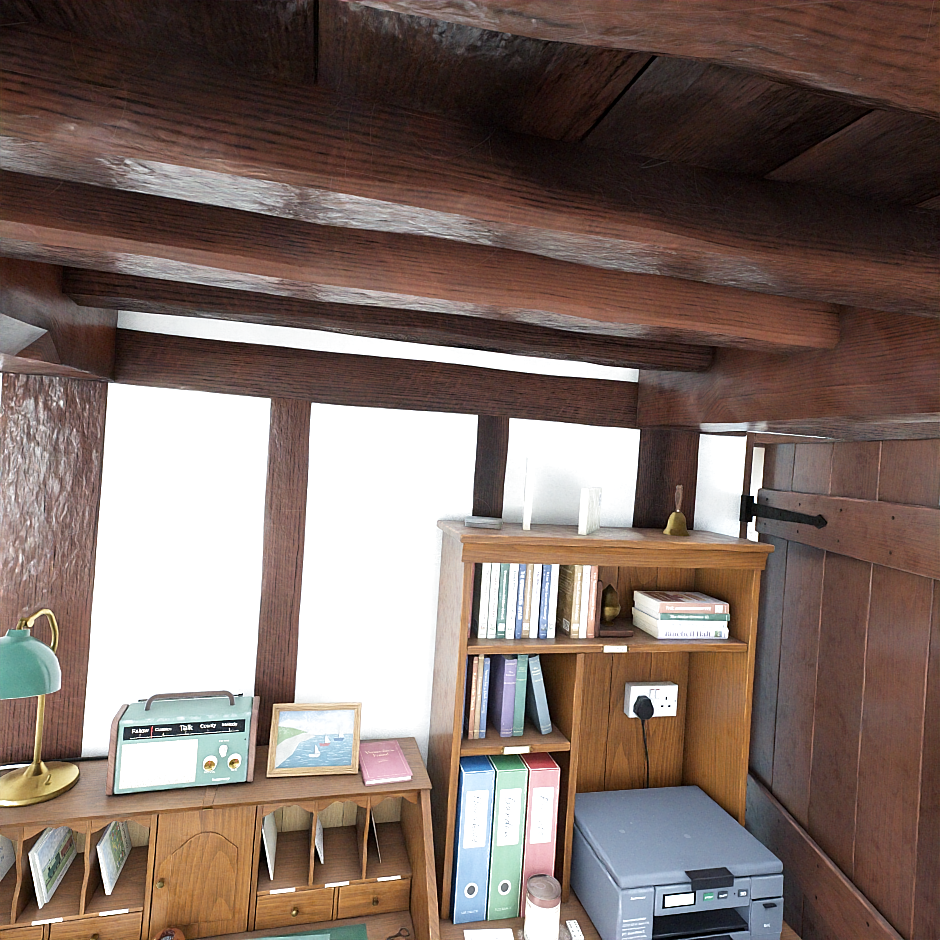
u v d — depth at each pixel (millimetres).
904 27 322
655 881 1316
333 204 604
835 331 1091
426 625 1628
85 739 1439
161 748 1294
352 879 1380
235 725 1334
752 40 334
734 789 1593
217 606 1499
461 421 1633
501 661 1488
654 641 1529
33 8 495
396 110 576
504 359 1657
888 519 1262
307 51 510
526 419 1678
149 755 1288
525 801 1410
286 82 551
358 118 566
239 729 1336
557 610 1591
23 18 500
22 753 1405
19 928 1222
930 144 593
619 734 1751
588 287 974
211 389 1473
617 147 626
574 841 1510
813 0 306
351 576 1575
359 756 1473
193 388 1463
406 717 1624
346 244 884
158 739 1293
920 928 1161
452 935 1350
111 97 519
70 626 1418
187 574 1480
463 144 593
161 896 1280
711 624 1590
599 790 1742
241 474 1502
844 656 1408
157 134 530
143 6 474
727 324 1037
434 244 910
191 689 1491
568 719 1480
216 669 1503
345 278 889
